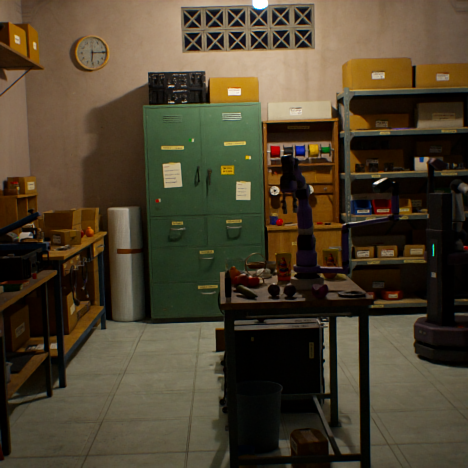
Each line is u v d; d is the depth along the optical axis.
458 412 4.217
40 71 7.130
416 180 7.289
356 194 7.098
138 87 7.160
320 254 6.855
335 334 4.017
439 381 4.827
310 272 3.375
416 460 3.558
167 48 7.130
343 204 7.299
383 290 7.061
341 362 5.356
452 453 3.630
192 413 4.341
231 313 3.114
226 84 6.735
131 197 7.257
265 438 3.698
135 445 3.864
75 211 5.976
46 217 5.884
